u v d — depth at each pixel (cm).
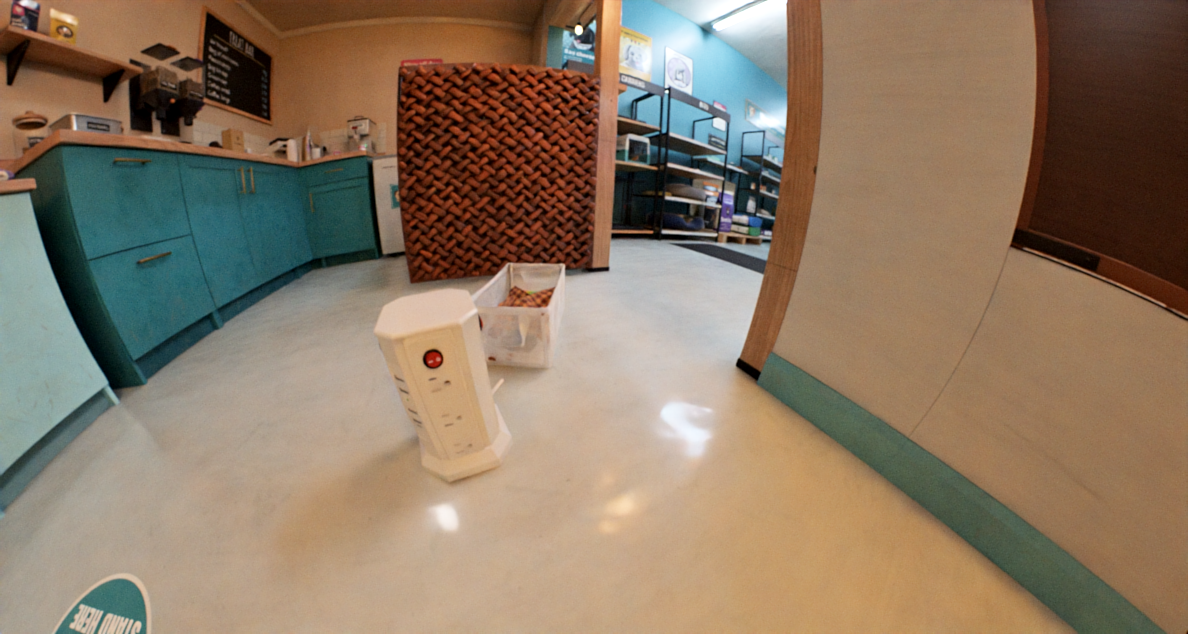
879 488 26.3
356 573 17.1
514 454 40.3
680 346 75.8
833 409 39.7
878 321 32.0
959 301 18.5
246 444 25.4
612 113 111.8
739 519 28.6
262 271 90.3
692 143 251.0
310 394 42.9
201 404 26.7
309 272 147.1
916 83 15.6
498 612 17.9
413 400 27.8
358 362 57.5
